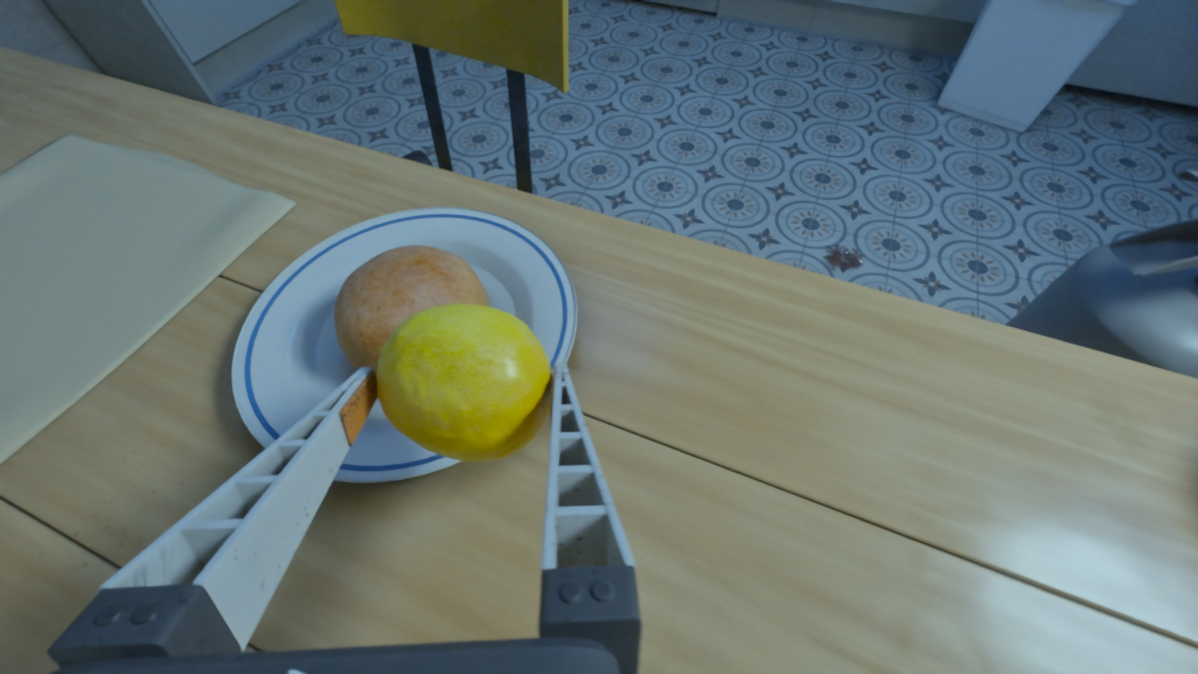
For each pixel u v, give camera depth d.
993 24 1.541
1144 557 0.236
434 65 1.978
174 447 0.272
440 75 1.934
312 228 0.369
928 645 0.217
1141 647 0.216
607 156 1.635
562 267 0.321
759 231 1.430
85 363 0.301
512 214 0.376
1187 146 1.642
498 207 0.381
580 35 2.111
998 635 0.219
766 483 0.260
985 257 1.366
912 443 0.270
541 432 0.275
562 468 0.137
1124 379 0.291
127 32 1.670
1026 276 1.326
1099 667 0.212
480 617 0.224
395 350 0.174
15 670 0.214
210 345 0.310
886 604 0.226
